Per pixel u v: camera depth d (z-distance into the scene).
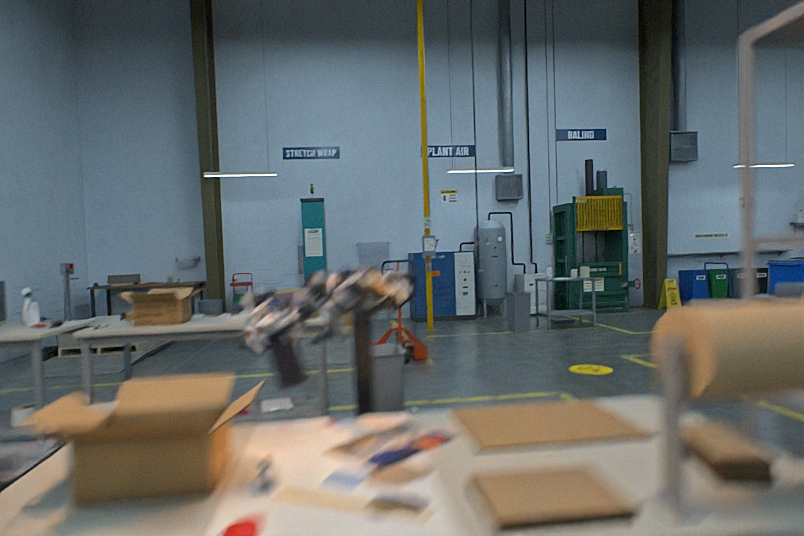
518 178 10.504
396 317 10.372
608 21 10.688
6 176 7.374
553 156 10.642
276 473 1.221
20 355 7.534
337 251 10.199
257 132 9.956
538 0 10.507
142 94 9.698
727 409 4.005
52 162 8.602
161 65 9.721
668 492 1.008
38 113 8.248
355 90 10.144
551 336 7.606
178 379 1.374
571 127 10.667
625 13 10.725
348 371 5.777
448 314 9.694
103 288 8.994
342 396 4.758
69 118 9.222
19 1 7.862
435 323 9.442
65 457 1.373
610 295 10.013
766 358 0.919
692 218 11.032
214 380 1.375
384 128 10.231
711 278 10.450
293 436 1.469
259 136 9.962
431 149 10.347
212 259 9.431
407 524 0.970
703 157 11.019
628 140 10.816
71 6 9.463
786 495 1.032
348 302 1.430
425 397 4.628
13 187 7.525
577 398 4.434
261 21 9.902
